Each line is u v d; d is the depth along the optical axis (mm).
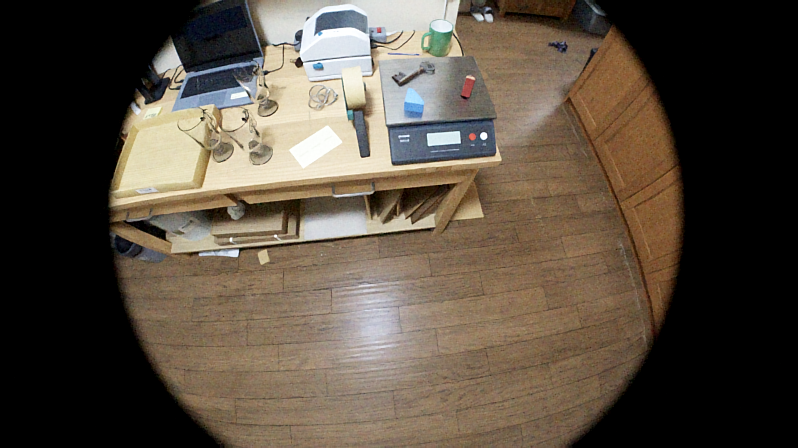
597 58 1390
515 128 1707
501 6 2150
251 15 783
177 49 732
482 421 1082
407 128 651
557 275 1338
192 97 764
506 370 1167
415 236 1416
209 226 1223
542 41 2105
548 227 1441
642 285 1303
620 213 1459
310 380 1146
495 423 1077
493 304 1285
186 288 1290
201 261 1349
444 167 686
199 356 1163
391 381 1152
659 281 1133
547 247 1397
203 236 1226
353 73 604
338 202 1315
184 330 1207
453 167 693
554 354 1189
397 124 640
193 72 813
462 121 662
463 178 799
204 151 662
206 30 714
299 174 665
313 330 1232
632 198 1309
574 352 1189
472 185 1529
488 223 1448
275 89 783
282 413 1085
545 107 1789
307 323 1244
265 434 1043
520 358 1186
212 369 1143
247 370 1152
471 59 732
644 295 1285
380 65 716
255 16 790
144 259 1223
